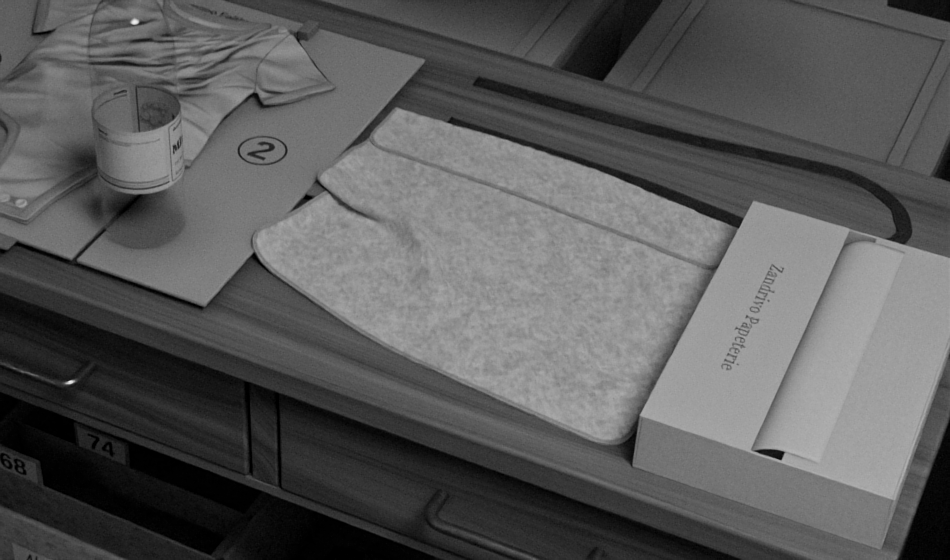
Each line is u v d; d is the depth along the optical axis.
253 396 1.416
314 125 1.579
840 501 1.237
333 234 1.478
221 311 1.402
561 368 1.369
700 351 1.320
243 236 1.456
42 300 1.427
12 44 1.651
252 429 1.440
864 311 1.363
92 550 1.730
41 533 1.751
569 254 1.474
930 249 1.510
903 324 1.356
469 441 1.315
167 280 1.410
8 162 1.505
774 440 1.254
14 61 1.630
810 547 1.247
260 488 1.479
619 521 1.322
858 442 1.257
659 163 1.582
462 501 1.381
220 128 1.568
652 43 1.929
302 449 1.425
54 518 1.811
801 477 1.238
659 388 1.288
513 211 1.514
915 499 1.288
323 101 1.608
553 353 1.381
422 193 1.526
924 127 1.836
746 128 1.631
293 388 1.362
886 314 1.364
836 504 1.240
